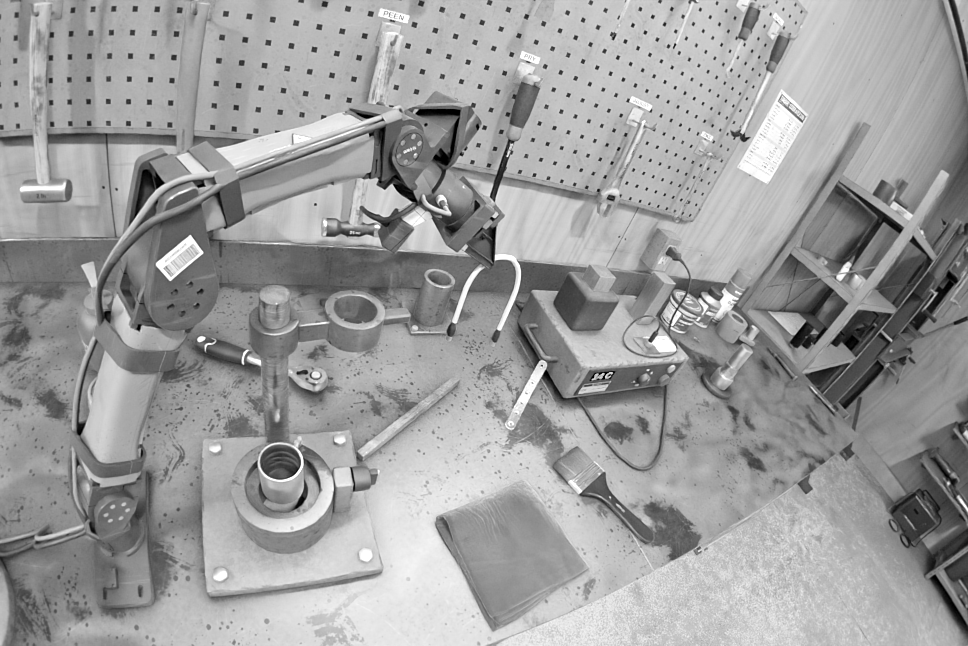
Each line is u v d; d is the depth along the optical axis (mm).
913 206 2100
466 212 528
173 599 349
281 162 291
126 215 263
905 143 1546
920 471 2469
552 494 687
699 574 1650
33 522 302
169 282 261
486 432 742
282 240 796
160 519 409
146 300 256
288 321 405
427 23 618
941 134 1670
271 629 380
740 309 1711
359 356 765
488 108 773
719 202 1272
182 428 514
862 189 1308
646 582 1549
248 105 584
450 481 639
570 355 840
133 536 354
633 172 1026
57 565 290
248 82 559
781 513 2126
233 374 622
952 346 2324
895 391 2718
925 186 2001
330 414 647
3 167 403
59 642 230
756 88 979
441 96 465
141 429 321
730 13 794
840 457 2833
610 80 825
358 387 711
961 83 1424
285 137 324
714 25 806
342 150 353
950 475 2186
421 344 853
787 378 1378
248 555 419
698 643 1377
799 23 868
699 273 1497
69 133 444
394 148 391
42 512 319
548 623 1302
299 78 594
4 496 293
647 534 672
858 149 1405
